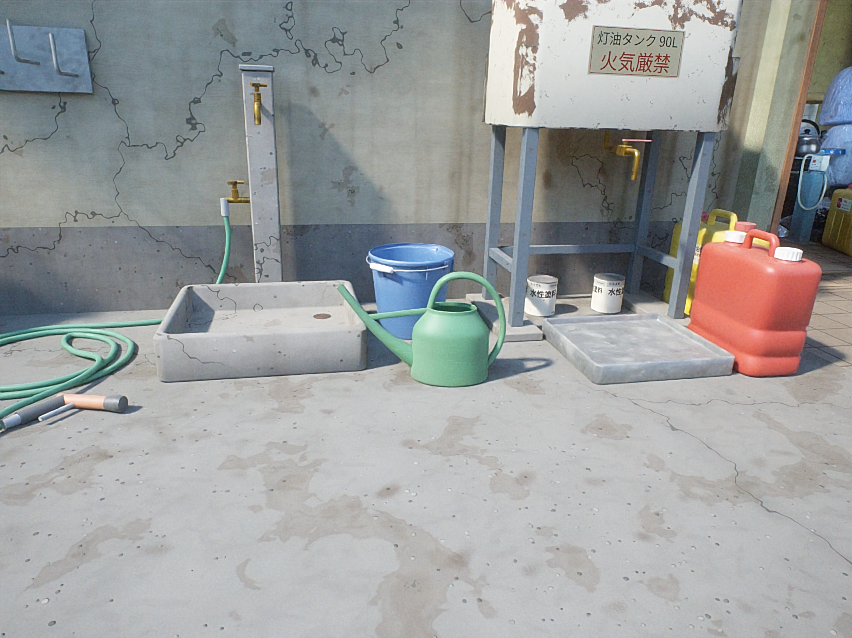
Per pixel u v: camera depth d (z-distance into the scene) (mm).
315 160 2103
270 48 1960
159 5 1857
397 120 2117
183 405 1485
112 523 1065
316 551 1013
